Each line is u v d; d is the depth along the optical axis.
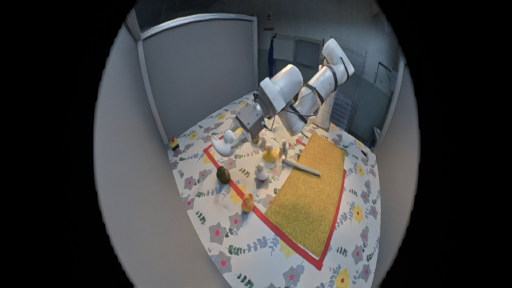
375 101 1.316
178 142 0.851
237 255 0.372
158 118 0.664
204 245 0.385
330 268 0.286
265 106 0.370
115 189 0.055
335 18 1.233
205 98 1.012
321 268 0.298
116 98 0.093
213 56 0.900
